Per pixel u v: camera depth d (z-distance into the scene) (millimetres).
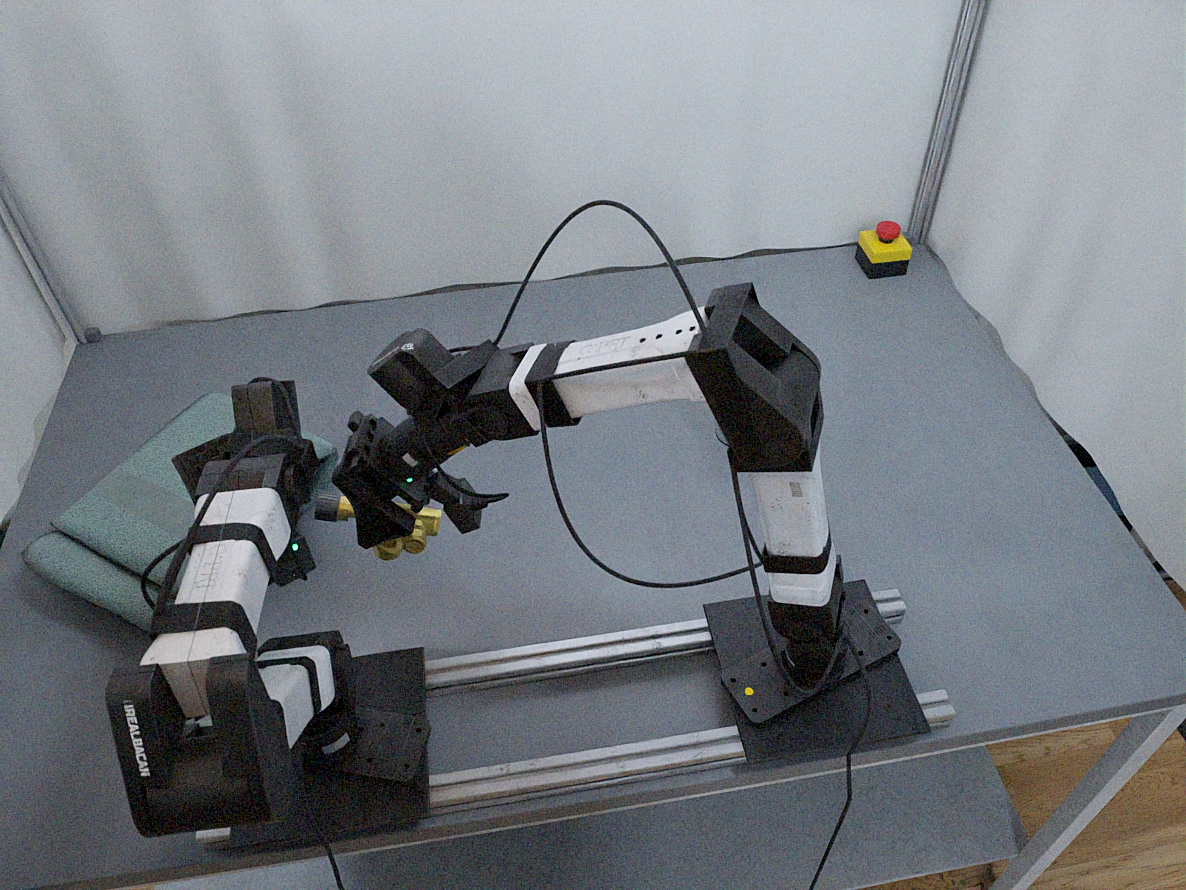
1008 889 1512
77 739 991
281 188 1372
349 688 874
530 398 792
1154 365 1094
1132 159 1069
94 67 1203
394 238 1465
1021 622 1066
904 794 1545
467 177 1417
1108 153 1115
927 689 1010
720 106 1399
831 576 875
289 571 907
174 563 657
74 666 1056
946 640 1052
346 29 1226
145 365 1435
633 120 1391
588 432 1305
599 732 985
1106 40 1087
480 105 1334
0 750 983
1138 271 1092
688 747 944
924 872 1454
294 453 781
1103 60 1096
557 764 929
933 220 1580
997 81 1332
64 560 1072
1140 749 1125
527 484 1238
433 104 1329
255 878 1473
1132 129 1067
